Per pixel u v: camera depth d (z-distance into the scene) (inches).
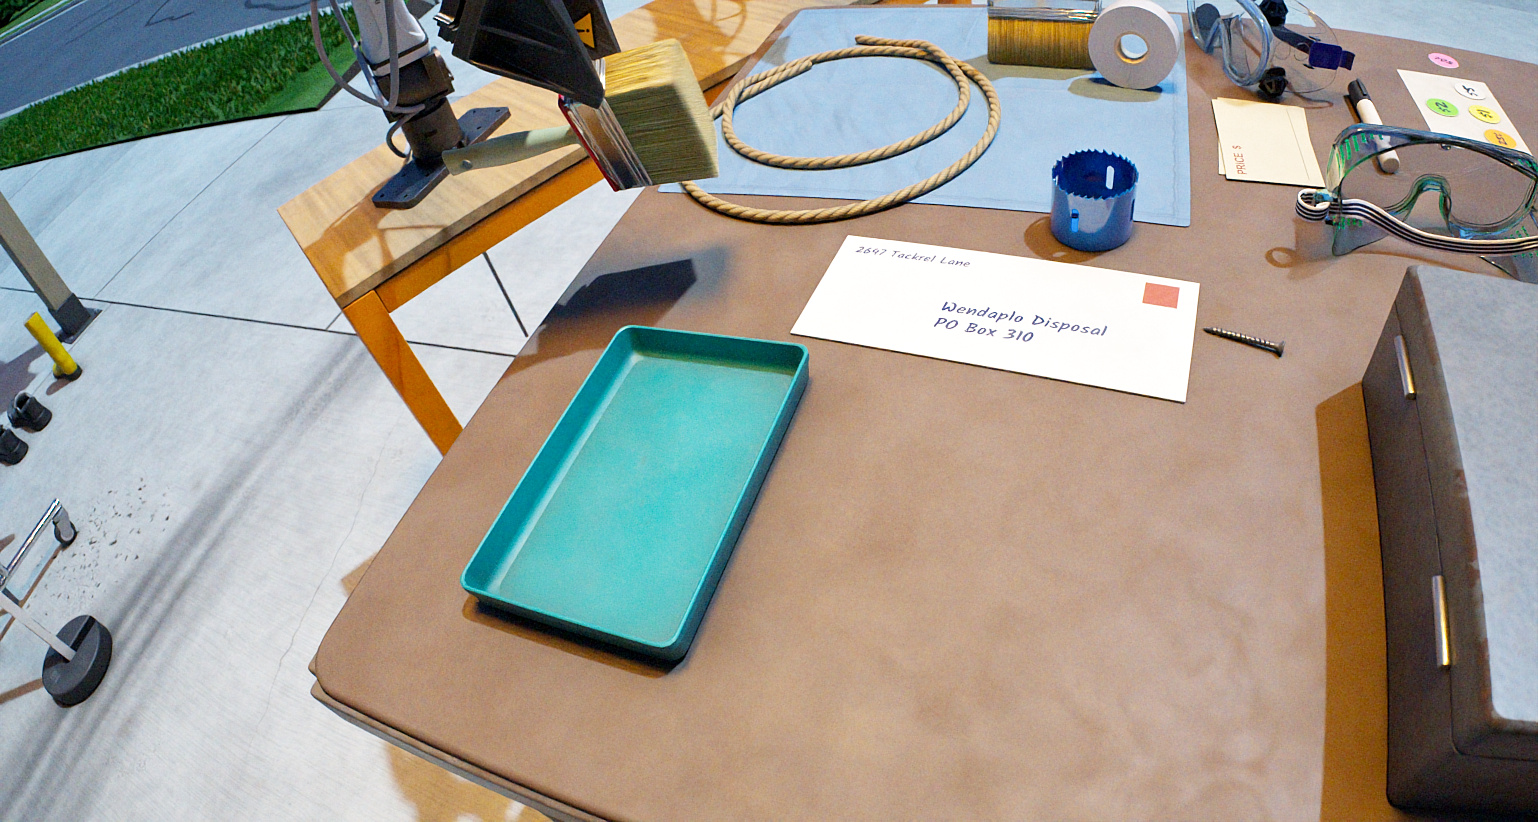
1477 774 9.29
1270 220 20.69
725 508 17.29
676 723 14.39
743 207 24.45
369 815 42.25
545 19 16.38
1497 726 8.38
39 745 47.67
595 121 18.39
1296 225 20.39
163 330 84.72
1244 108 24.45
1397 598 12.54
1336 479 15.12
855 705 14.07
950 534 16.08
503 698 15.25
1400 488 13.31
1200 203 21.63
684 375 20.25
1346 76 25.28
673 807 13.33
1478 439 11.20
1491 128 22.14
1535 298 12.83
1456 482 10.93
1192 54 27.53
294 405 69.21
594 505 17.96
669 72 17.38
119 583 58.11
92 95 199.05
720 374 20.05
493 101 39.38
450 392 66.08
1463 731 8.94
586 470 18.70
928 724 13.60
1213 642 13.52
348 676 16.10
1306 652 12.98
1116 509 15.74
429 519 18.73
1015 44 27.95
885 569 15.81
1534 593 9.30
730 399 19.41
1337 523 14.48
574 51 16.82
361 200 34.94
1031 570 15.21
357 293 30.28
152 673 51.25
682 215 25.43
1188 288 19.37
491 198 32.36
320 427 66.35
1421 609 11.39
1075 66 27.90
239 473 64.42
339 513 59.01
